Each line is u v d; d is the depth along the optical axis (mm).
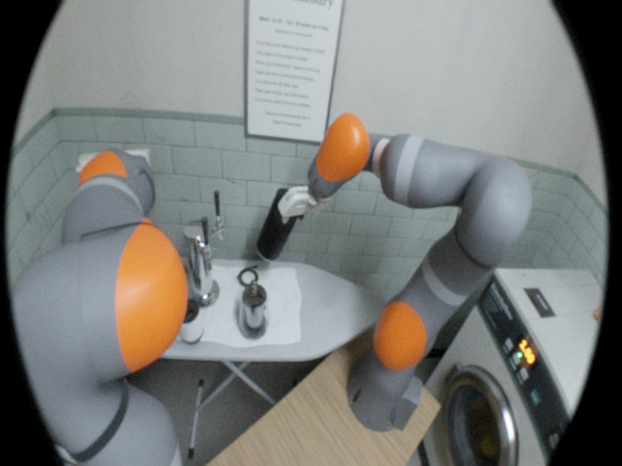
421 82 986
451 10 861
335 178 733
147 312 277
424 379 1899
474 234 500
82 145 970
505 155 1175
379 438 945
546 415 750
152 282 285
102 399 285
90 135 955
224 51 878
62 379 234
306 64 913
